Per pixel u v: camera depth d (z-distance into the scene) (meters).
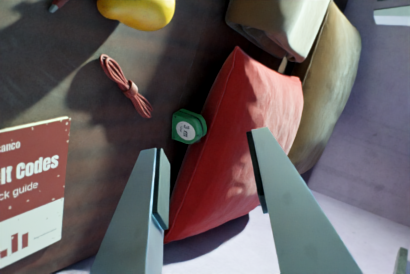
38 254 0.570
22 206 0.496
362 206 1.487
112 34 0.521
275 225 0.109
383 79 1.420
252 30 0.776
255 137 0.140
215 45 0.756
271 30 0.719
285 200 0.115
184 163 0.776
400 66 1.389
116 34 0.527
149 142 0.701
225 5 0.727
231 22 0.713
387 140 1.430
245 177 0.802
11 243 0.504
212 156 0.747
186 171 0.770
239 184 0.795
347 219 1.320
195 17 0.663
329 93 1.137
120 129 0.618
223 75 0.725
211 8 0.692
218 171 0.750
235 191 0.794
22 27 0.405
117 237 0.119
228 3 0.733
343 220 1.298
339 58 1.103
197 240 0.887
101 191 0.640
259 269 0.828
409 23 0.291
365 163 1.472
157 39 0.604
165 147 0.754
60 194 0.548
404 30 1.371
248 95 0.726
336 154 1.518
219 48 0.774
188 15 0.645
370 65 1.436
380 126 1.438
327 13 1.048
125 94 0.579
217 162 0.746
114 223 0.124
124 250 0.115
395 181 1.427
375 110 1.441
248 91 0.724
